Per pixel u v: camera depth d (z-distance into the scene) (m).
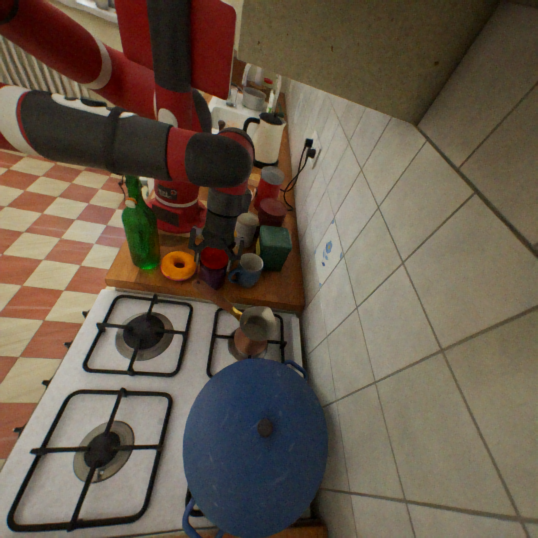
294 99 1.636
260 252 0.784
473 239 0.295
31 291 1.423
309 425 0.448
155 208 0.782
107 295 0.689
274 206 0.865
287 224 1.044
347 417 0.484
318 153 0.918
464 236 0.307
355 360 0.490
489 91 0.309
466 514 0.259
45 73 2.014
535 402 0.220
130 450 0.506
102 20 1.843
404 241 0.409
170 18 0.474
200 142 0.376
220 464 0.376
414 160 0.417
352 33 0.336
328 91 0.386
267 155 1.222
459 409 0.279
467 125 0.329
